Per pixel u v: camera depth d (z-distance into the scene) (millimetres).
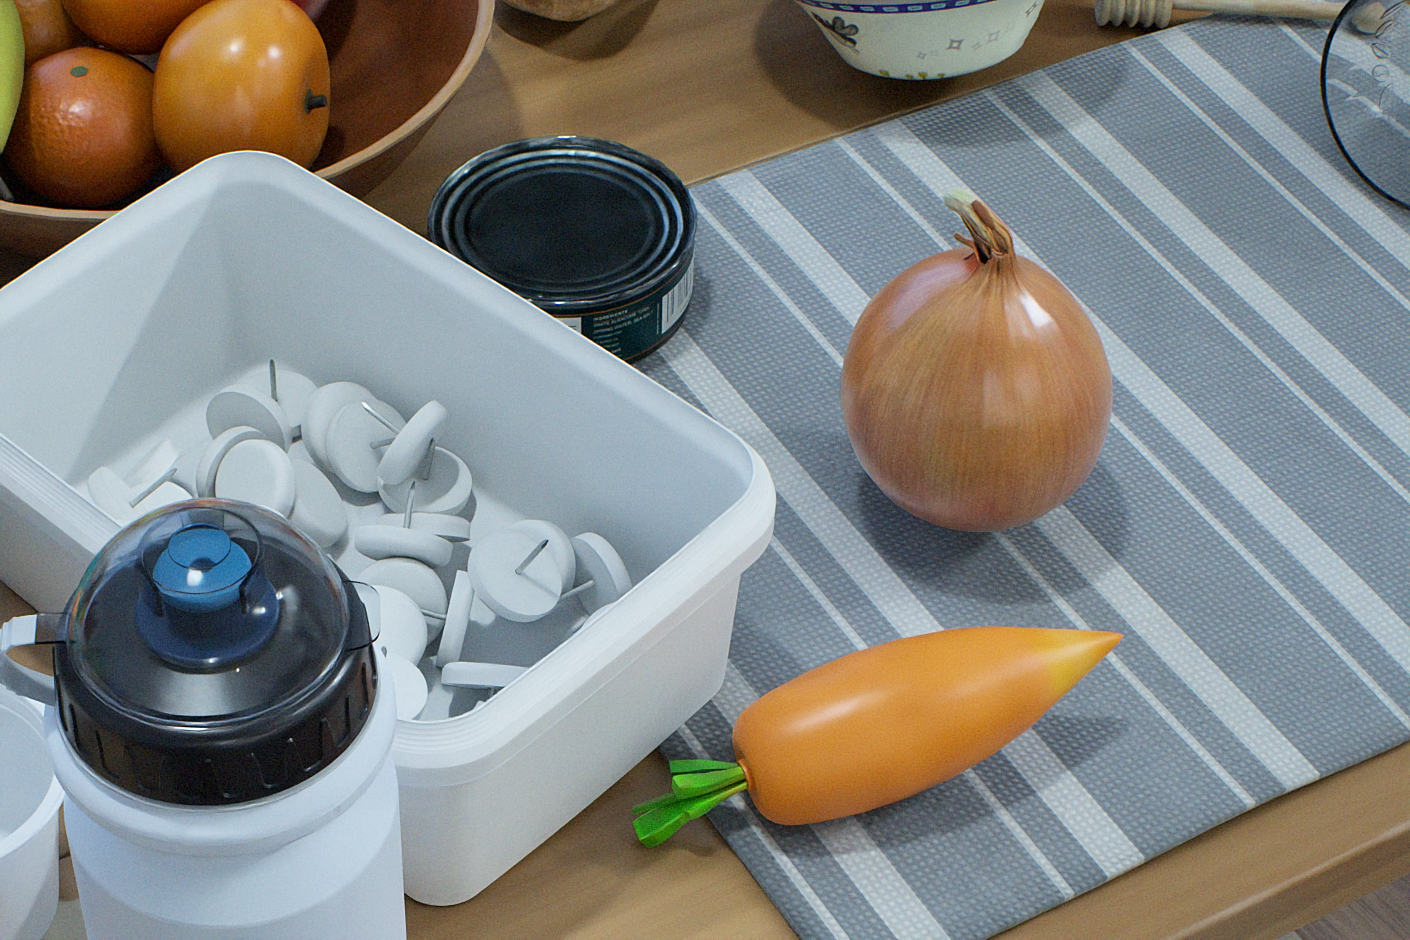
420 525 820
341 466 848
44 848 734
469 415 842
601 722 758
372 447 854
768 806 763
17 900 736
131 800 583
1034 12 957
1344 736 797
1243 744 794
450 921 766
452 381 839
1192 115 978
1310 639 821
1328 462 869
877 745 753
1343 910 1702
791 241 935
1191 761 790
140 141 913
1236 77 992
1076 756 794
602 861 778
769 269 926
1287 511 855
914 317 791
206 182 840
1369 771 794
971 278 784
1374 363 898
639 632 727
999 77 998
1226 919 764
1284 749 793
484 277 799
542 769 749
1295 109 981
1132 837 774
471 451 852
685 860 778
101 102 907
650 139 976
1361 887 793
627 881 773
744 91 993
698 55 1007
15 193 940
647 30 1017
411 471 844
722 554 739
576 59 1006
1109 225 941
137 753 571
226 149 893
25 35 934
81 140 906
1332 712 803
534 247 890
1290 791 785
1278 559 842
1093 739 798
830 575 840
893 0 919
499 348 813
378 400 856
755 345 904
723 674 807
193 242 850
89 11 911
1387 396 888
